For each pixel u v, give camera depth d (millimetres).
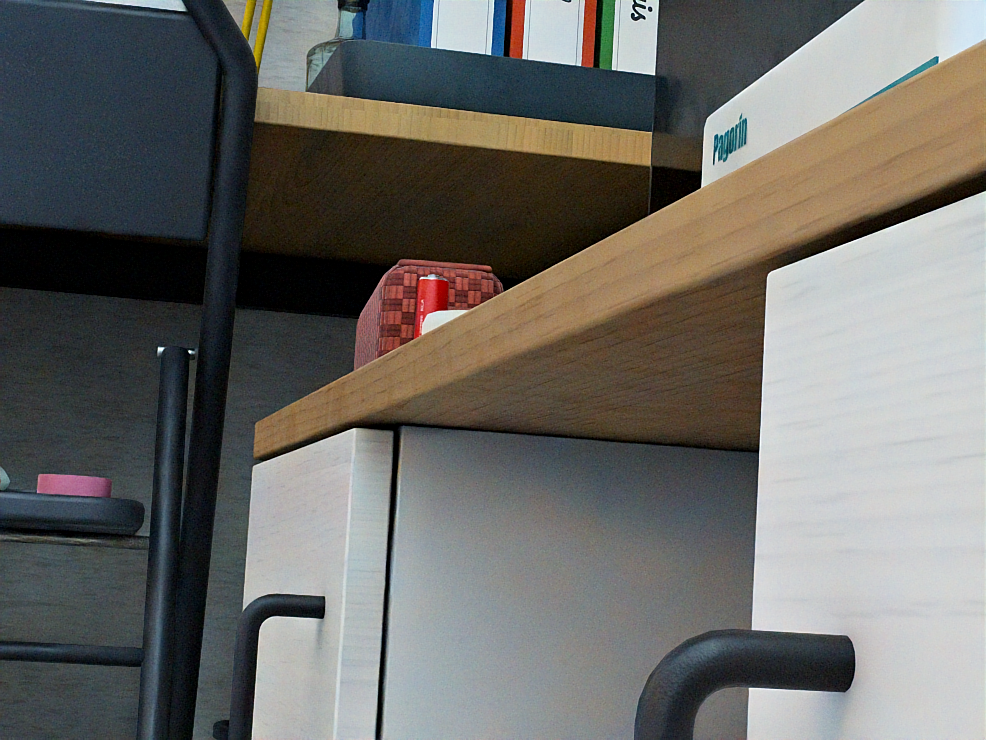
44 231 1851
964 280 320
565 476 862
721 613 872
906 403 337
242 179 1333
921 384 332
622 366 603
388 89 1412
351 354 1991
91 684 1902
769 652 344
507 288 1958
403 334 977
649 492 870
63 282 1857
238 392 1961
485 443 855
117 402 1933
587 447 865
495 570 850
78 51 1298
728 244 426
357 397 841
